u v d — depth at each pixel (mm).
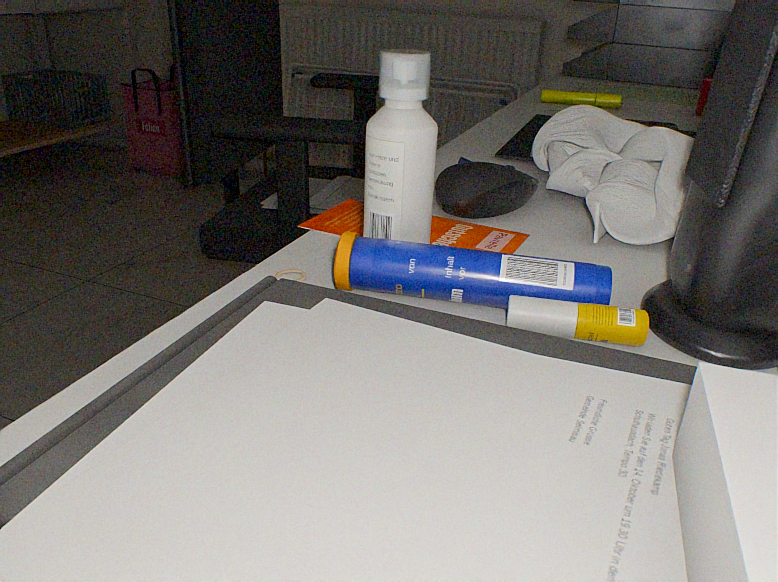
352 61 2683
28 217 2516
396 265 354
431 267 352
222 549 193
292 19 2720
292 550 193
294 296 346
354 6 2692
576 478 226
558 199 548
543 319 328
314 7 2660
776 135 274
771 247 292
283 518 205
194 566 187
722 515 166
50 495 210
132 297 1937
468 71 2517
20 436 251
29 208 2609
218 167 1224
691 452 210
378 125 360
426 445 239
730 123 294
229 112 1248
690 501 200
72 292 1953
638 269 420
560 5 2387
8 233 2361
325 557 191
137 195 2797
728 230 298
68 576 181
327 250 430
